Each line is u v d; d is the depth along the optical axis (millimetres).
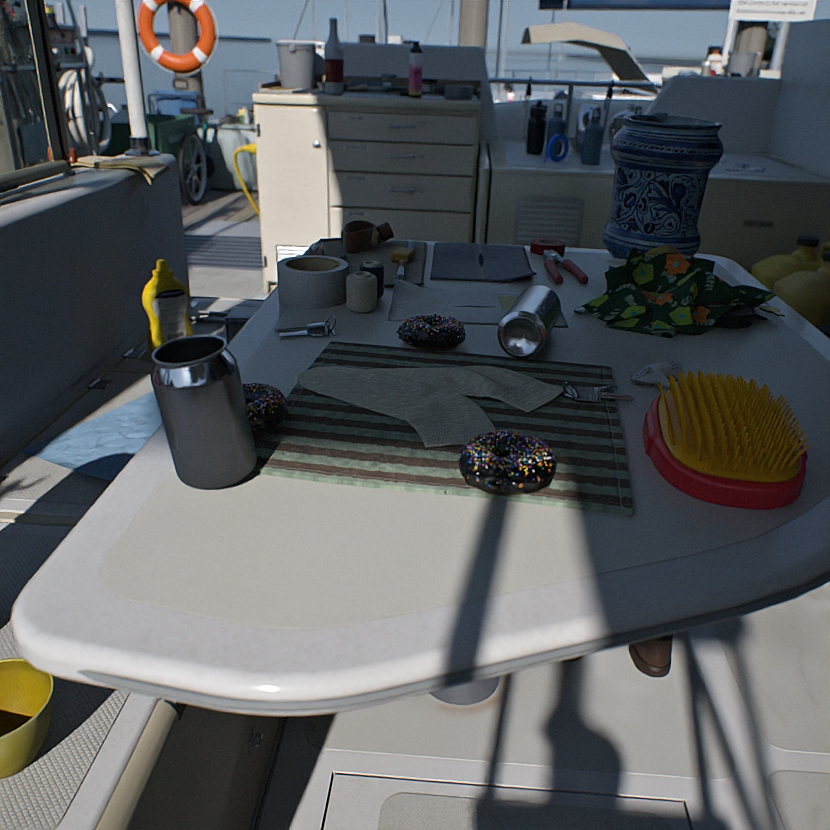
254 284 3680
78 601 494
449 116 3153
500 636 477
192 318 1798
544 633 483
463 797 1194
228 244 4367
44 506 1082
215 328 1768
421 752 1266
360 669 449
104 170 1581
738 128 3561
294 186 3317
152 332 1587
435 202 3305
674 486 645
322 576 524
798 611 1619
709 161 1139
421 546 559
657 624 508
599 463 671
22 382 1242
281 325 987
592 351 935
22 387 1243
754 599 534
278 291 1078
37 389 1288
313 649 461
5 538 1008
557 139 2956
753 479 616
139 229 1656
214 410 578
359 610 494
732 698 1396
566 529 585
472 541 567
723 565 550
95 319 1479
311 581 519
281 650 460
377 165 3255
